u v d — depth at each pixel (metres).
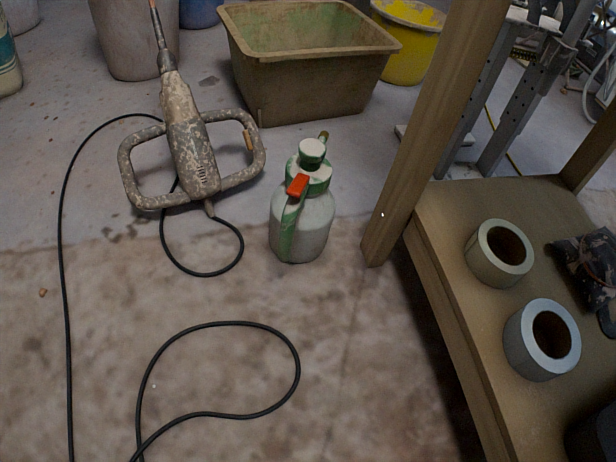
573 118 1.379
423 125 0.485
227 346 0.622
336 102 1.020
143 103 1.038
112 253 0.707
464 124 0.760
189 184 0.735
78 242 0.711
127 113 1.001
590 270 0.515
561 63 0.573
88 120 0.967
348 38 1.105
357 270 0.754
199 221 0.786
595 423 0.311
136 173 0.854
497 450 0.404
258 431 0.536
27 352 0.545
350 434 0.547
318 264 0.753
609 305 0.523
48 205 0.760
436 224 0.594
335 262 0.761
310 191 0.596
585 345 0.471
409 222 0.637
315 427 0.550
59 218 0.732
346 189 0.897
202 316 0.652
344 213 0.848
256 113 0.962
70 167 0.833
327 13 1.107
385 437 0.547
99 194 0.799
